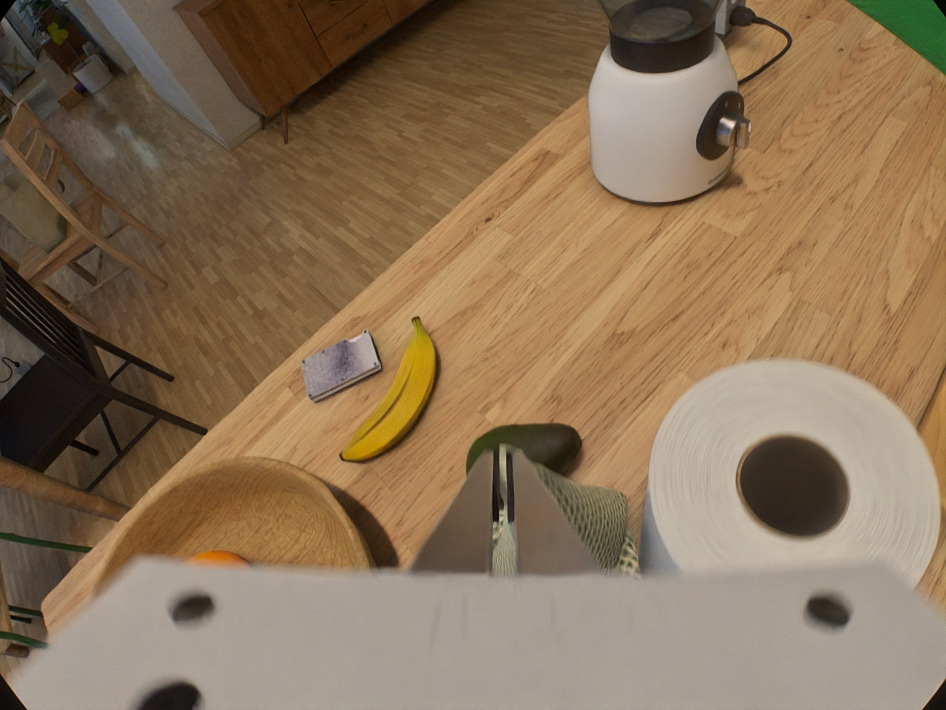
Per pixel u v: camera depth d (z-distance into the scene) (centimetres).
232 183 262.6
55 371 149.0
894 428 17.7
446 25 291.0
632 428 44.0
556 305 53.0
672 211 55.2
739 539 17.6
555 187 62.2
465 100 240.4
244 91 244.6
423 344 50.9
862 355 41.2
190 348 202.8
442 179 213.1
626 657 5.7
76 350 145.9
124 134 357.3
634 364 47.1
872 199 48.8
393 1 256.7
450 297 57.6
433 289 59.0
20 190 175.5
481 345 53.0
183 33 232.2
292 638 6.2
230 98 267.0
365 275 195.5
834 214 49.2
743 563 17.1
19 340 251.5
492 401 49.2
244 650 5.9
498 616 6.6
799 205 51.0
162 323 217.3
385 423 47.4
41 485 125.1
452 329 55.1
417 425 50.1
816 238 48.4
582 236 56.9
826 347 42.6
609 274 53.1
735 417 19.9
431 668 5.7
